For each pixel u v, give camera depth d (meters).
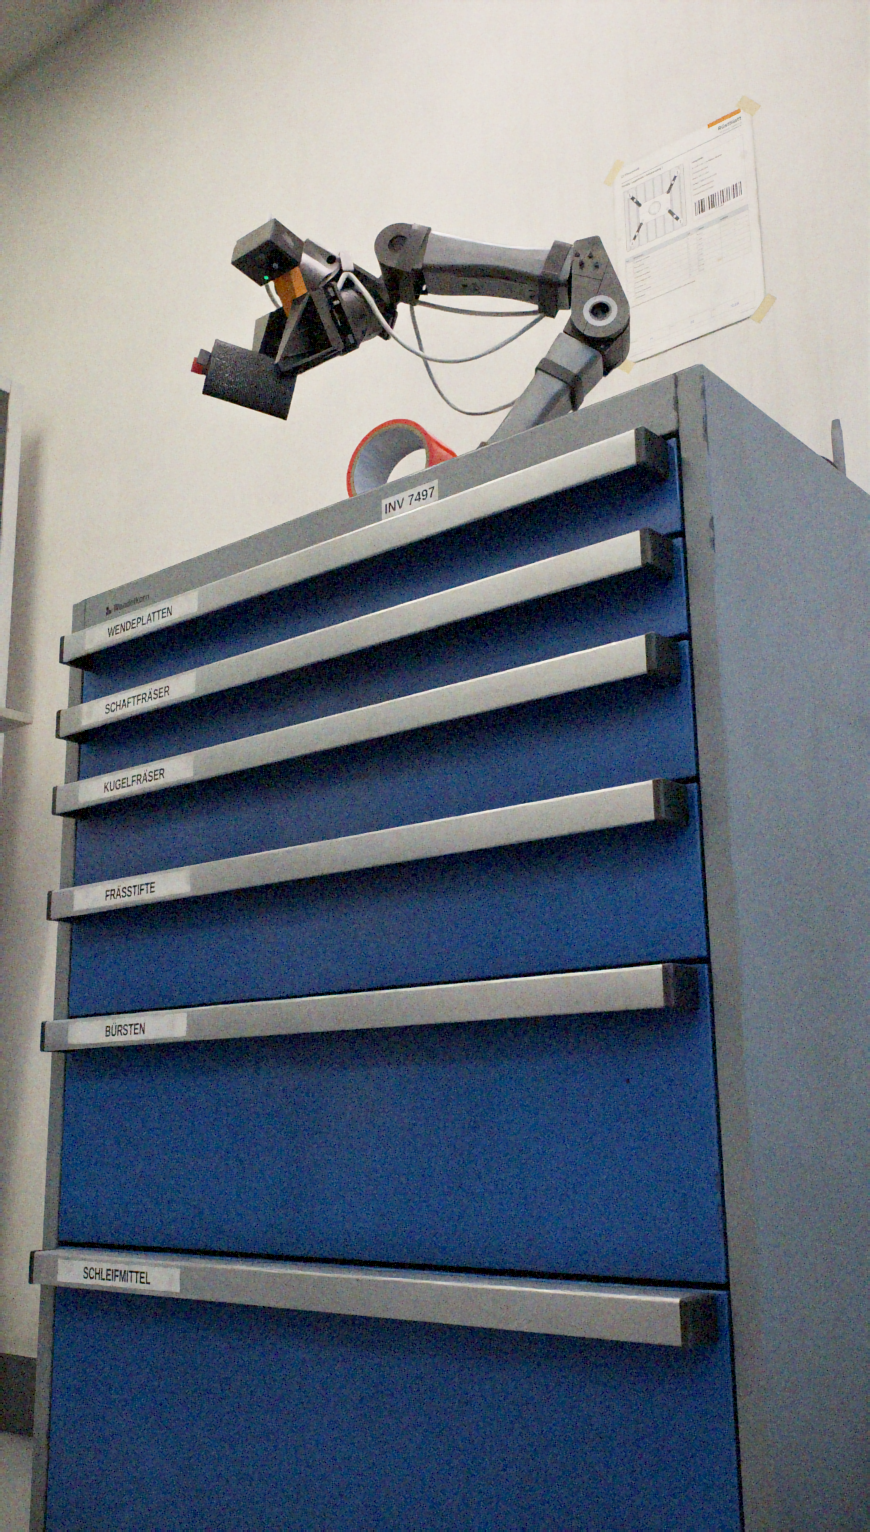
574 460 1.021
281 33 2.519
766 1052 0.915
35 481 2.782
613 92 1.997
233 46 2.606
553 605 1.054
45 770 2.594
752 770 0.964
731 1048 0.901
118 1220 1.245
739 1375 0.861
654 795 0.929
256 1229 1.138
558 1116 0.975
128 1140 1.255
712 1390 0.871
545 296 1.621
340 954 1.131
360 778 1.150
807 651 1.067
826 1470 0.887
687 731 0.962
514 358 2.030
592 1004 0.933
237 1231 1.151
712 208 1.851
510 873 1.037
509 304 2.054
